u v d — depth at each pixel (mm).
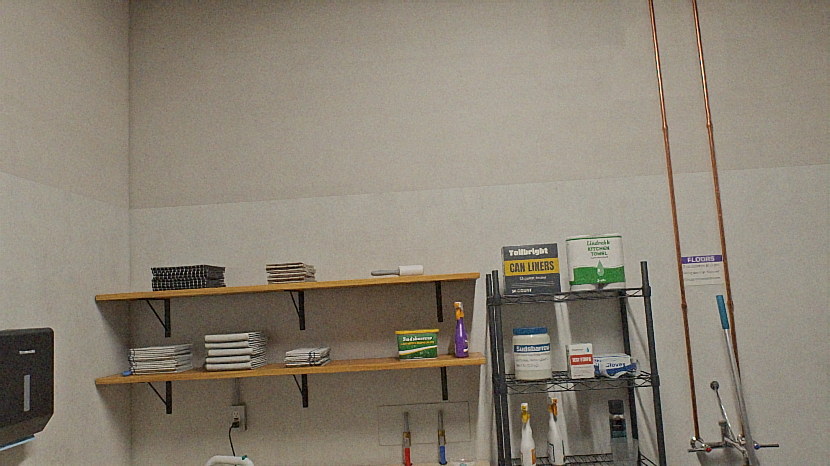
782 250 2703
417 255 2775
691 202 2745
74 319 2373
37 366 1942
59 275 2296
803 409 2623
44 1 2305
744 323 2675
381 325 2747
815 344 2651
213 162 2871
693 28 2837
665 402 2653
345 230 2803
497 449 2664
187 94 2915
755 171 2747
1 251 1993
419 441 2679
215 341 2508
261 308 2781
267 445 2711
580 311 2714
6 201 2032
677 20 2845
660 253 2726
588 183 2776
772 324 2669
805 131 2760
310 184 2838
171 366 2531
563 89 2833
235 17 2948
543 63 2851
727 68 2809
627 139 2793
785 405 2628
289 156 2857
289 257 2801
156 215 2852
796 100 2777
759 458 2609
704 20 2839
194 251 2825
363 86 2879
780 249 2703
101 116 2669
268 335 2766
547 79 2842
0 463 1922
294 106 2883
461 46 2879
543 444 2658
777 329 2666
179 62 2935
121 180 2810
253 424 2724
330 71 2895
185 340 2780
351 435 2699
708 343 2673
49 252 2245
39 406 1938
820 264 2688
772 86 2790
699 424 2636
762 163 2753
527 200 2780
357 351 2739
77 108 2488
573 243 2501
